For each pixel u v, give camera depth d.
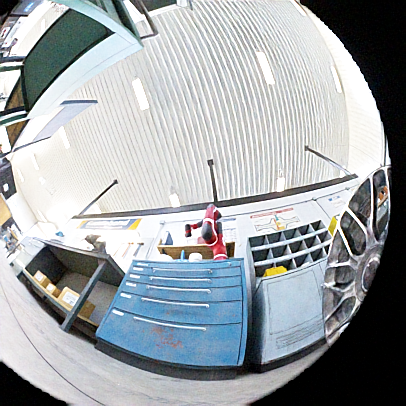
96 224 3.434
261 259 1.262
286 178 4.444
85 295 0.904
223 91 3.855
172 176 5.930
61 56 0.332
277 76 2.817
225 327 0.542
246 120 4.081
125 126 5.386
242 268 0.892
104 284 1.735
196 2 1.948
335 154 2.874
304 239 0.979
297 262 0.912
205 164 5.307
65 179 7.953
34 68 0.368
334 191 1.358
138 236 2.554
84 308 1.011
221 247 1.235
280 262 0.969
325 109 2.349
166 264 1.200
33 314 0.424
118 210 7.768
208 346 0.459
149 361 0.453
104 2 0.172
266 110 3.643
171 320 0.709
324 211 1.250
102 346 0.571
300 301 0.418
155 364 0.426
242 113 4.017
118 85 4.626
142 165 6.062
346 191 1.100
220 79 3.668
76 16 0.213
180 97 4.376
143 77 4.261
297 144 3.689
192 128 4.796
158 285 1.020
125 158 6.117
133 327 0.701
